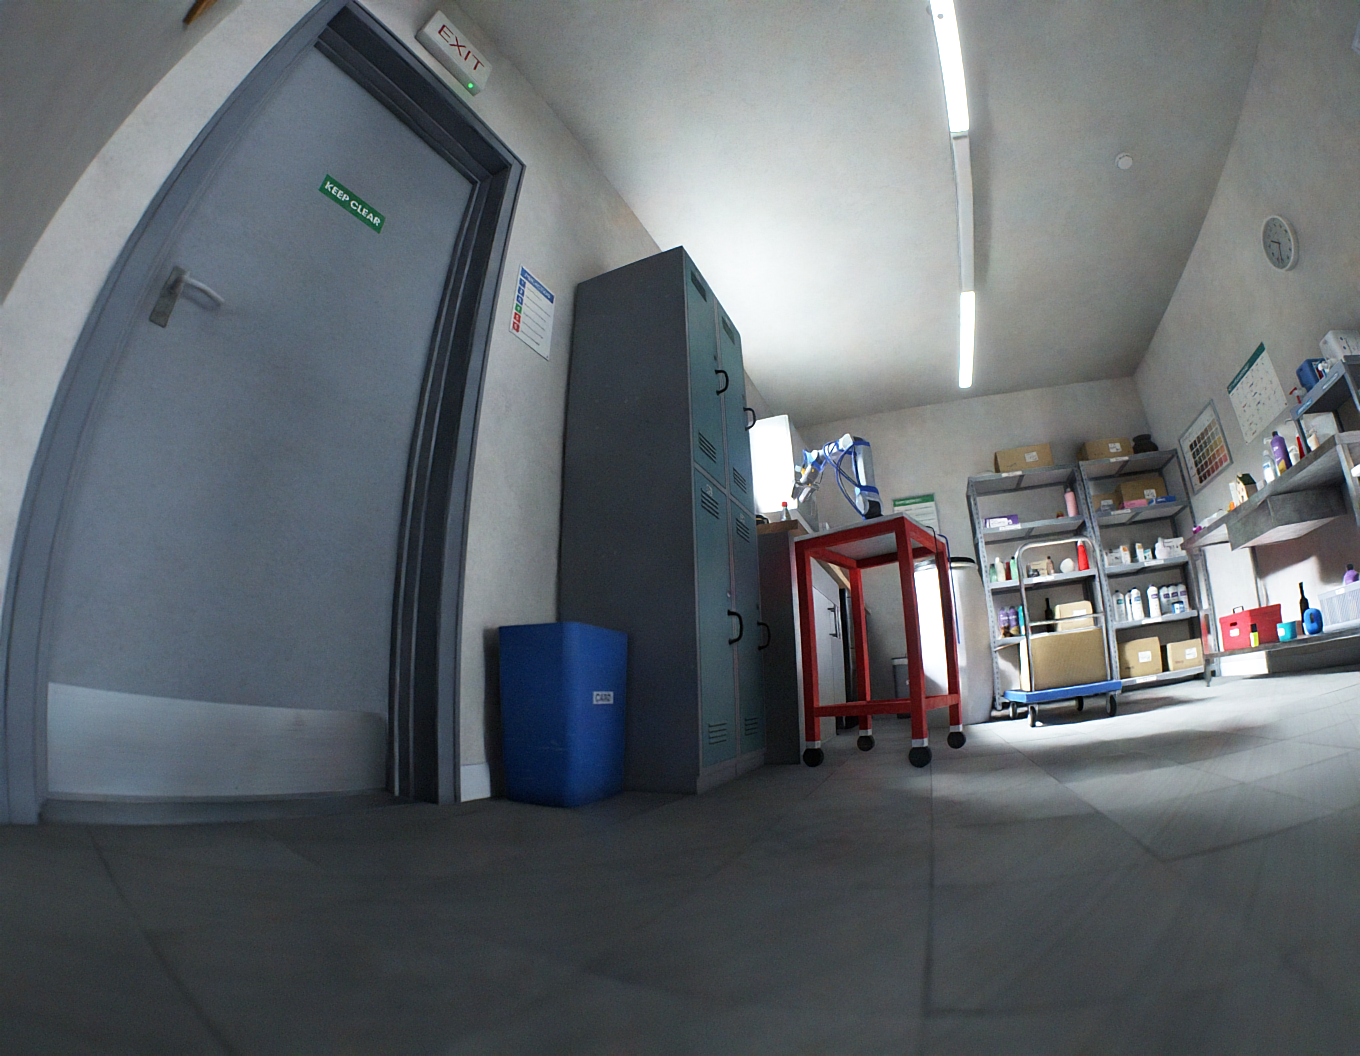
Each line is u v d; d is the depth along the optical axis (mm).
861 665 2145
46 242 422
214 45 608
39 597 457
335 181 1153
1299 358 1522
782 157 2247
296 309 1079
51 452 482
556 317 1867
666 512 1587
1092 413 3920
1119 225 2259
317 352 1141
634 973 415
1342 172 749
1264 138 1135
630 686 1515
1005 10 1261
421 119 1379
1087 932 349
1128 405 3768
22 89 118
